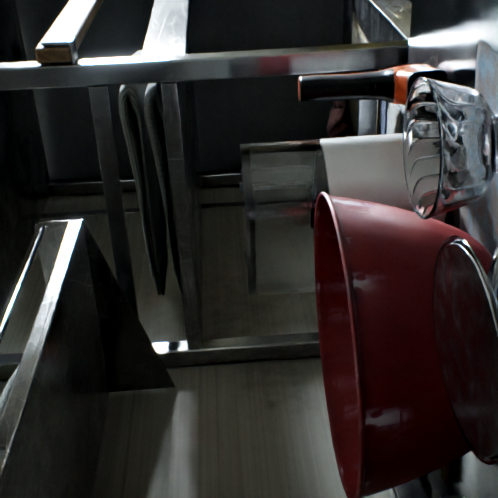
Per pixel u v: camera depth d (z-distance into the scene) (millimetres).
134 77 1039
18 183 1604
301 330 1349
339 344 865
